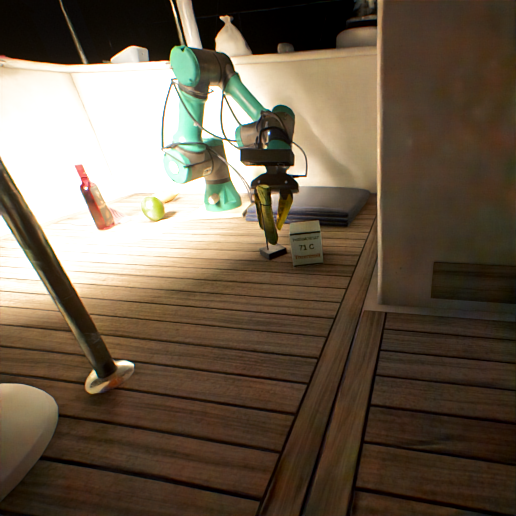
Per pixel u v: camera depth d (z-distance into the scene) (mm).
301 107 1182
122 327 578
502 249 518
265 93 1182
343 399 421
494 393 418
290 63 1120
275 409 412
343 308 597
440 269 552
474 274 544
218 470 347
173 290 686
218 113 1249
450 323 546
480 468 336
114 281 731
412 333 528
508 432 370
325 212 959
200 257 821
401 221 529
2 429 375
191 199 1312
